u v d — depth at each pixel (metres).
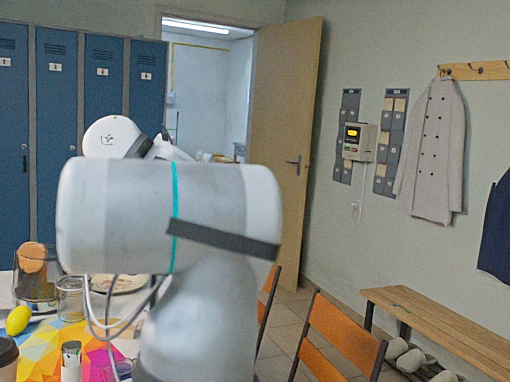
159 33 3.654
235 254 0.390
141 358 0.406
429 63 2.597
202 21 3.835
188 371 0.376
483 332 2.199
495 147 2.228
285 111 3.661
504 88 2.183
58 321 1.375
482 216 2.296
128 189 0.365
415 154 2.568
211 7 3.801
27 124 2.914
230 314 0.394
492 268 2.170
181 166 0.397
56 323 1.362
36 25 2.832
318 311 1.431
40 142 2.965
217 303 0.392
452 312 2.402
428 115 2.475
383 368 2.669
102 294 1.587
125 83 3.117
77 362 0.956
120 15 3.520
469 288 2.368
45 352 1.206
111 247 0.361
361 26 3.134
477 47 2.315
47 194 3.042
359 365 1.217
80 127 3.050
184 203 0.373
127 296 1.587
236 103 8.582
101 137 0.773
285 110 3.661
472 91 2.343
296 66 3.516
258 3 3.964
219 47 8.779
